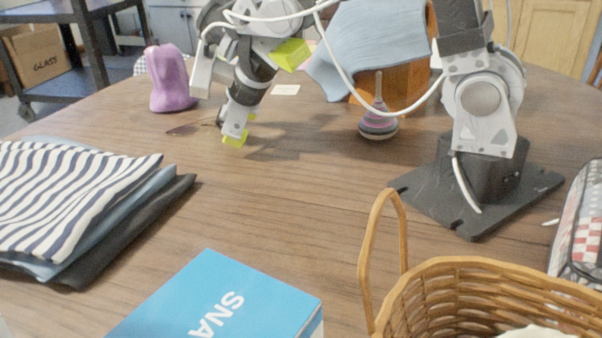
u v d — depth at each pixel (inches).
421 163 22.59
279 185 21.56
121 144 26.71
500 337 9.60
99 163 22.03
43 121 30.71
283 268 16.49
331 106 29.95
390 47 25.43
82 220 16.91
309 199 20.35
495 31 80.86
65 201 19.33
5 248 15.93
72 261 16.56
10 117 111.05
